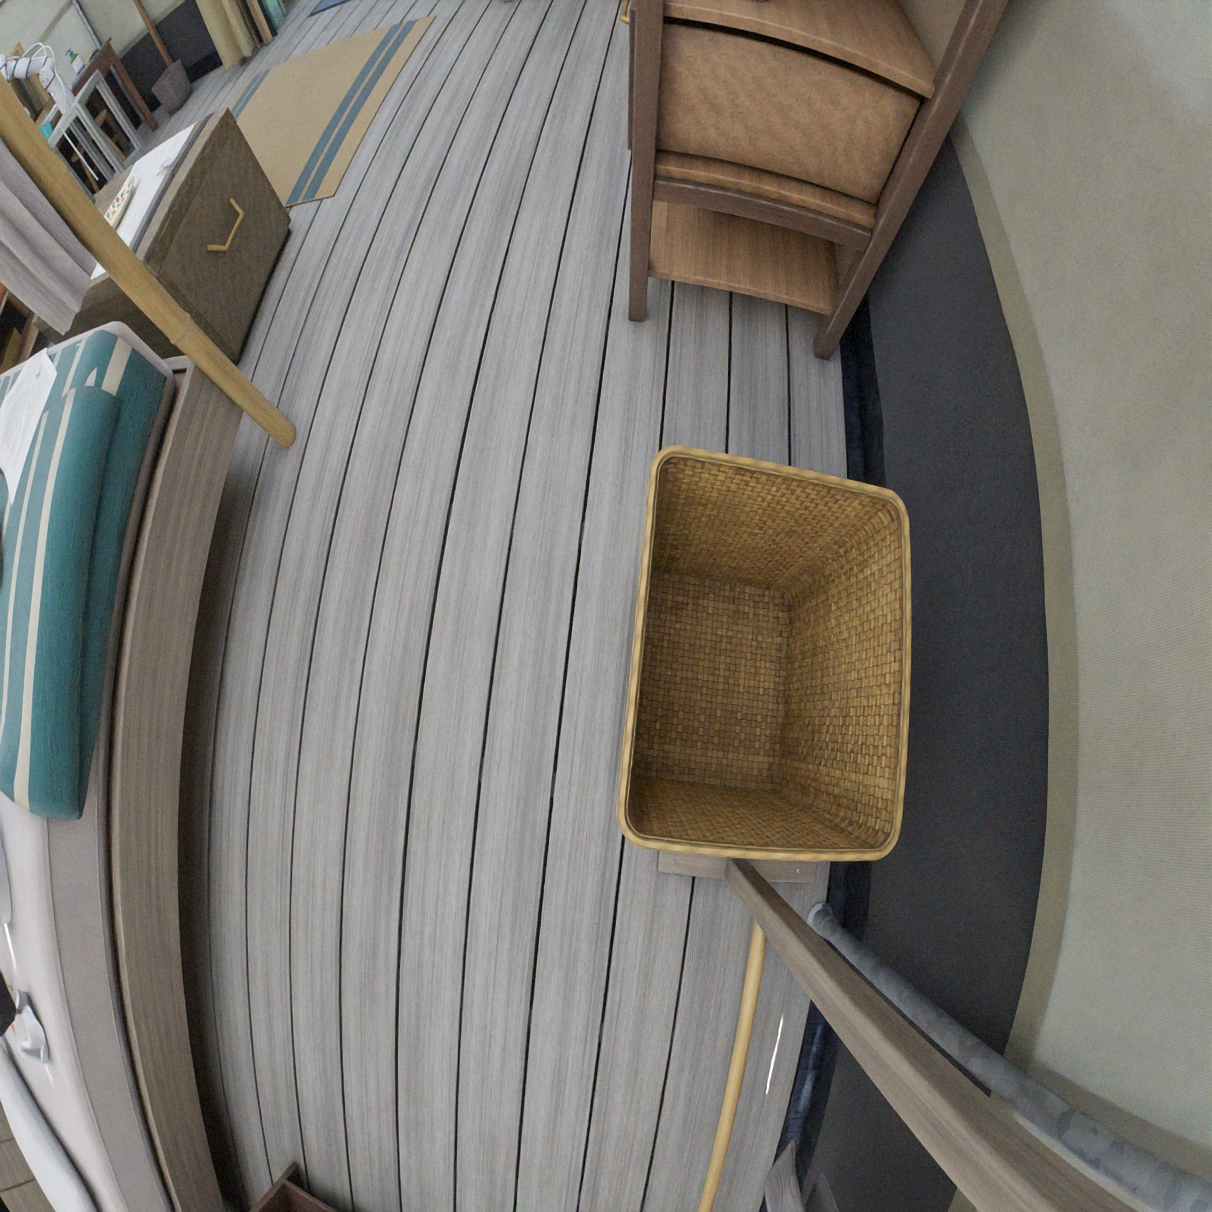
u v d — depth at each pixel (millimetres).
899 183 604
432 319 1081
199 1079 682
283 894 822
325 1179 658
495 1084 753
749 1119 728
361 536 976
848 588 682
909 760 678
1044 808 363
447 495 991
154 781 628
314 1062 739
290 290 1126
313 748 889
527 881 844
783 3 480
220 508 998
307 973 788
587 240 1119
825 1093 678
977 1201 106
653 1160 712
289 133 1299
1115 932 218
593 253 1110
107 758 535
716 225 972
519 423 1020
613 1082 757
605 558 962
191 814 847
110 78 1148
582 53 1312
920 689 668
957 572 591
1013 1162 101
